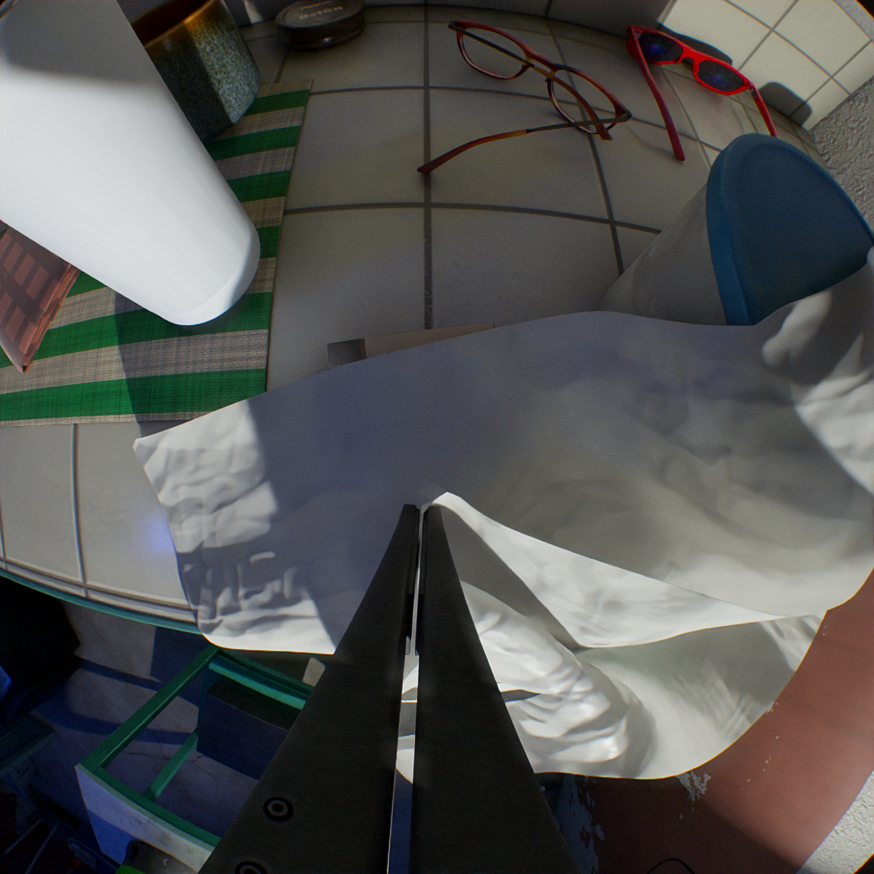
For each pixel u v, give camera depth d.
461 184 0.207
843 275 0.085
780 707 0.324
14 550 0.180
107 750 0.346
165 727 0.984
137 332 0.192
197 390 0.192
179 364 0.192
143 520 0.189
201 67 0.133
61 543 0.184
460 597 0.077
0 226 0.189
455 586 0.080
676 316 0.117
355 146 0.206
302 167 0.204
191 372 0.192
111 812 0.263
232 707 0.707
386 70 0.211
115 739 0.380
